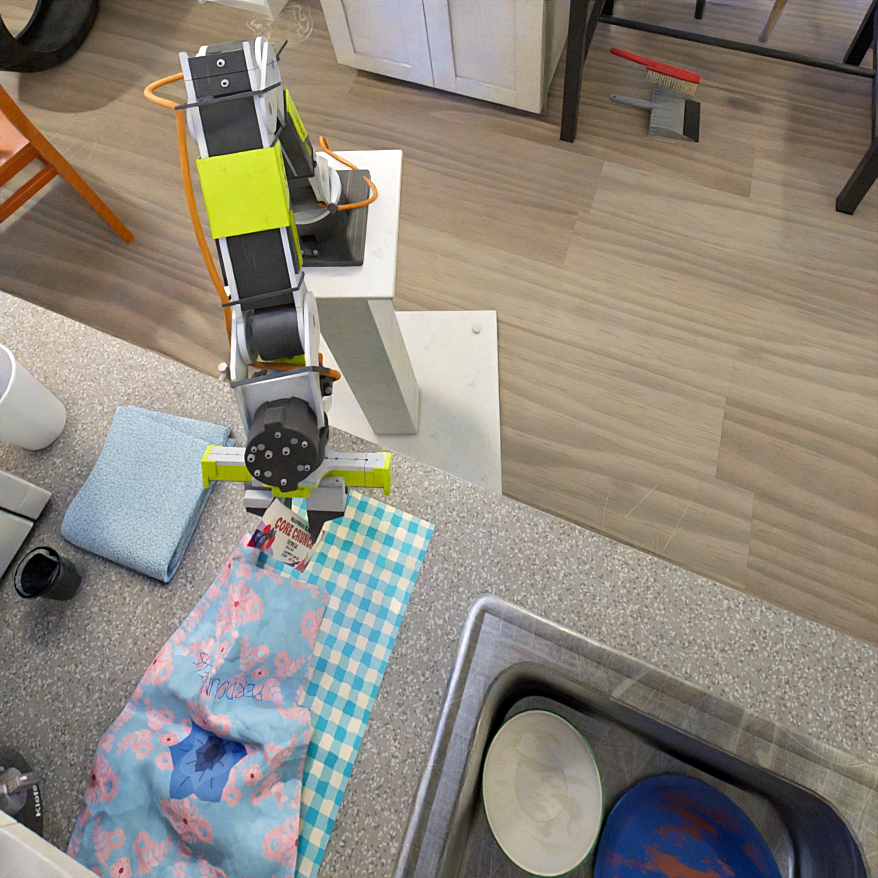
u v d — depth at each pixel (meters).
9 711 0.761
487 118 2.300
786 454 1.644
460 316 1.893
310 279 0.999
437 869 0.662
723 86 2.303
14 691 0.771
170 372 0.971
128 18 2.724
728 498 1.600
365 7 2.123
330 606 0.794
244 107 0.661
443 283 1.967
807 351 1.780
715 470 1.636
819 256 1.928
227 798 0.673
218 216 0.670
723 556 1.534
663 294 1.899
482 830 0.795
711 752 0.727
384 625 0.780
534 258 1.991
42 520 0.871
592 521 1.594
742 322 1.837
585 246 2.001
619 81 2.350
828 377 1.739
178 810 0.680
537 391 1.773
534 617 0.771
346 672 0.757
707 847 0.769
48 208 2.222
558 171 2.158
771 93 2.271
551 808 0.796
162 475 0.873
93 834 0.688
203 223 2.145
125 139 2.365
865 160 1.844
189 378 0.964
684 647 0.748
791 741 0.695
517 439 1.710
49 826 0.703
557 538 0.817
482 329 1.867
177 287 2.024
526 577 0.797
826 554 1.522
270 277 0.684
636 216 2.045
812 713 0.709
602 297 1.907
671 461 1.654
